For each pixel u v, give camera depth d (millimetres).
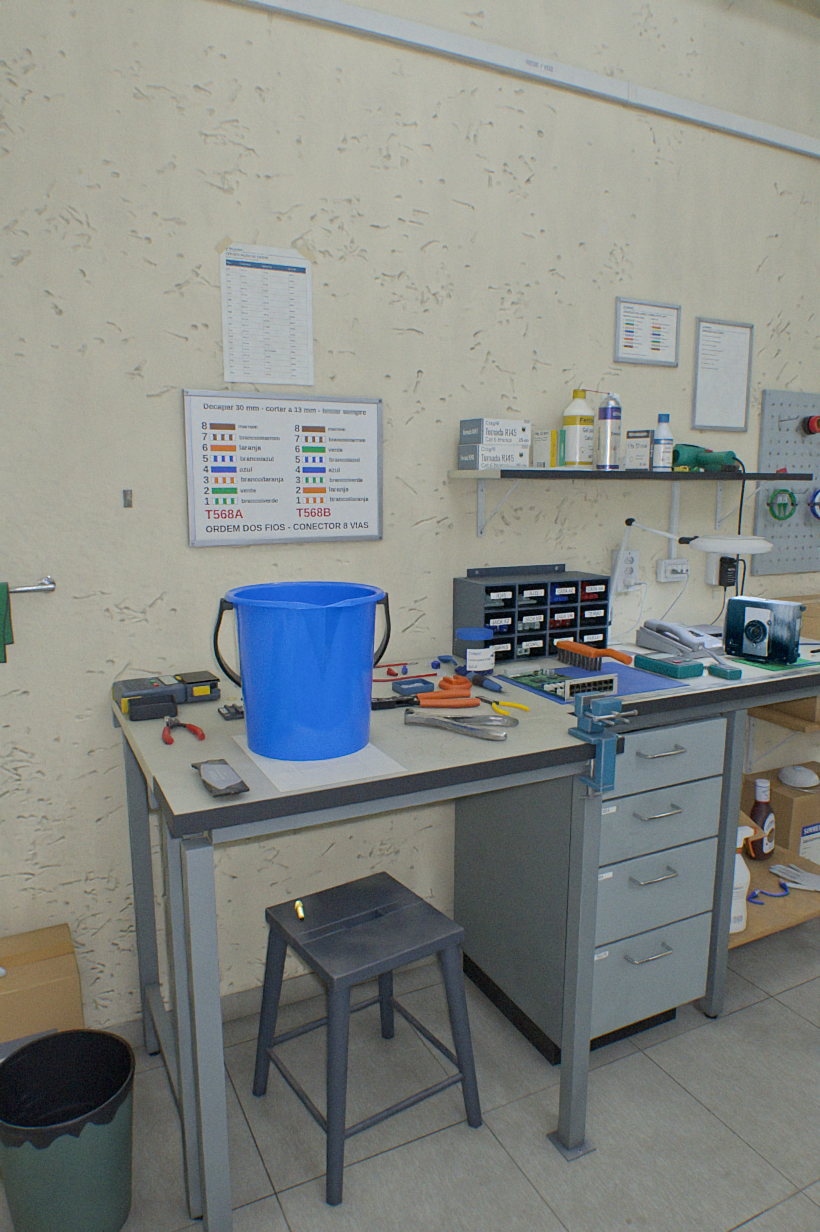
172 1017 1952
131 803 1779
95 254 1637
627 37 2115
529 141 2034
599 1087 1799
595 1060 1885
